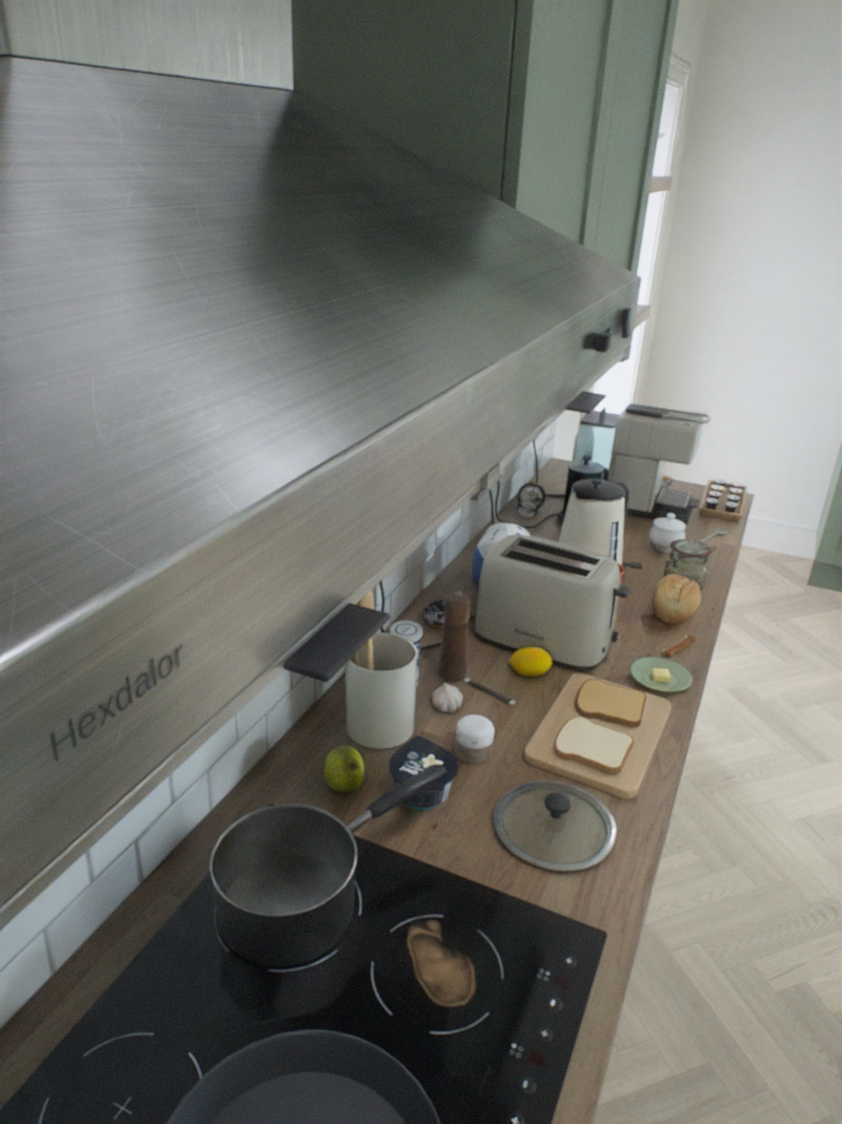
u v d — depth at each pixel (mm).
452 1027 961
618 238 1461
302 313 424
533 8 843
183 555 272
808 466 4080
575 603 1565
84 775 251
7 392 276
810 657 3405
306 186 536
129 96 475
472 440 507
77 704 241
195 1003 975
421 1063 922
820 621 3672
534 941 1068
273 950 1005
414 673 1374
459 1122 869
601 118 1161
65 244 348
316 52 948
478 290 590
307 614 359
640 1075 1846
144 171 427
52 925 983
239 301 397
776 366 3962
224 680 310
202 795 1222
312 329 419
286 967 1021
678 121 3425
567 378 690
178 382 330
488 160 917
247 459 323
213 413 330
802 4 3393
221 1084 864
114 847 1058
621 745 1385
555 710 1485
